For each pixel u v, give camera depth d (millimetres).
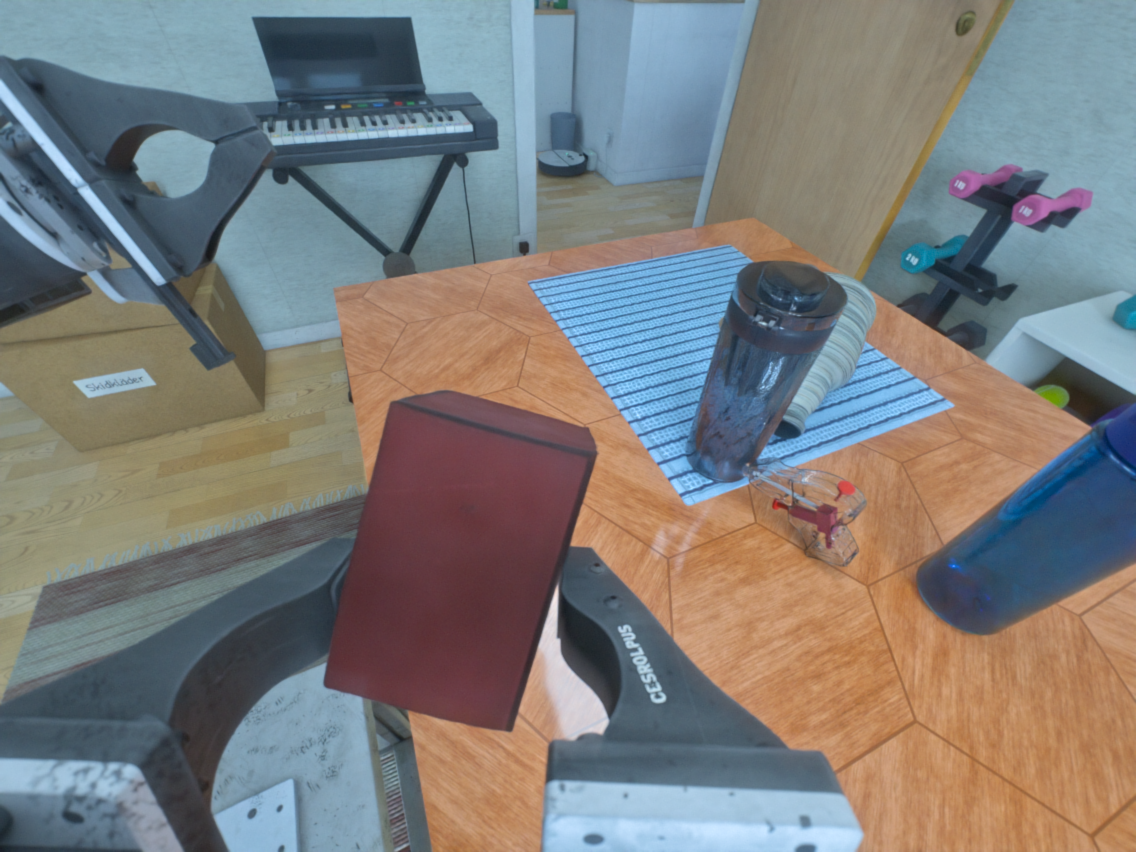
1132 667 396
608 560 444
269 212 1479
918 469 536
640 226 2639
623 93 2707
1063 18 1044
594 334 688
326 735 546
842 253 1472
